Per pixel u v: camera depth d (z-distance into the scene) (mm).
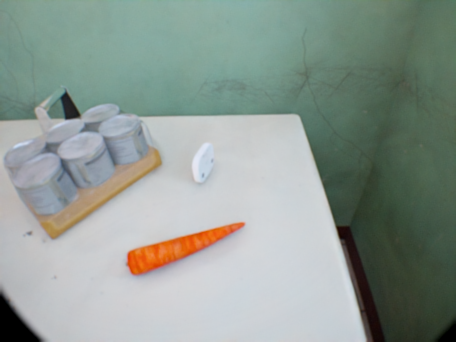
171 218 394
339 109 825
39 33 697
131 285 305
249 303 286
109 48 727
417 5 627
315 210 397
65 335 246
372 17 655
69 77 783
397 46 696
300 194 426
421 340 566
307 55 725
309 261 327
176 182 460
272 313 275
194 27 689
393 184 808
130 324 265
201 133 591
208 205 414
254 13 664
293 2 644
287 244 350
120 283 307
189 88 797
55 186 341
